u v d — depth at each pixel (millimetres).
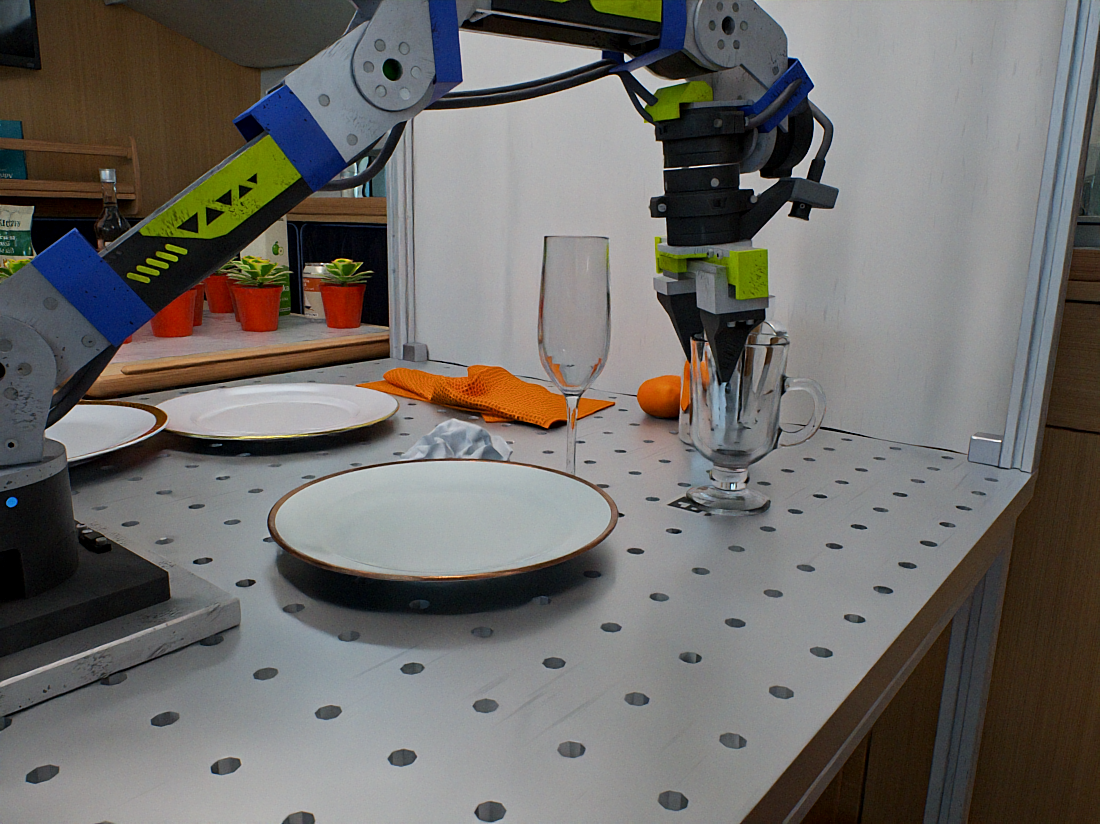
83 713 388
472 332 1298
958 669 861
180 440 856
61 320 421
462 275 1298
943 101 831
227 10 2446
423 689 416
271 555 574
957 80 820
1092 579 956
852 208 911
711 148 599
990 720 1054
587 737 380
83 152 2370
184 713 391
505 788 345
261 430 871
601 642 466
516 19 566
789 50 924
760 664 446
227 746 367
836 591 537
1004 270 820
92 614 433
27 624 408
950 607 646
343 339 1457
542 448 856
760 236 980
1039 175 789
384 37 465
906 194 868
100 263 421
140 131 2662
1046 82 773
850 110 892
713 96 658
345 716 392
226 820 322
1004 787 1056
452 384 1026
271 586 526
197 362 1184
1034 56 776
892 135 871
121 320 431
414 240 1340
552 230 1163
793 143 632
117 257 425
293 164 455
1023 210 801
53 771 352
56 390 1141
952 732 884
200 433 810
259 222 455
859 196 905
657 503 697
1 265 1815
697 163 603
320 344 1346
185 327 1431
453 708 400
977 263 840
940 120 835
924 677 1098
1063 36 731
